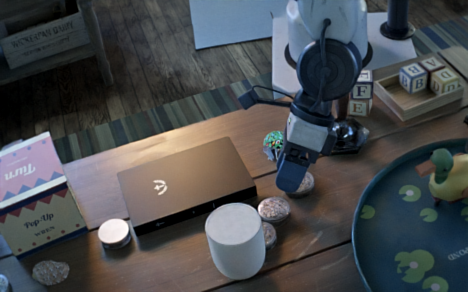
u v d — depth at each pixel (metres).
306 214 0.963
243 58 2.661
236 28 2.846
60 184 0.897
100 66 2.553
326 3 0.811
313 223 0.947
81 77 2.712
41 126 2.471
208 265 0.909
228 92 2.477
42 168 0.926
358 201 0.943
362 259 0.876
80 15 2.453
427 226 0.906
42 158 0.945
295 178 0.893
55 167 0.925
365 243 0.898
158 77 2.629
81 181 1.082
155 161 1.060
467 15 2.746
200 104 2.439
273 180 1.029
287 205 0.959
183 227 0.973
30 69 2.455
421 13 2.795
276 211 0.950
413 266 0.853
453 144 1.027
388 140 1.069
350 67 0.821
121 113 2.467
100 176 1.087
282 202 0.963
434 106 1.112
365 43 1.334
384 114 1.123
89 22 2.390
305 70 0.839
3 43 2.391
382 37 1.425
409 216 0.926
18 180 0.912
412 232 0.901
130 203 0.989
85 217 1.013
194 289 0.878
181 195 0.990
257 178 1.042
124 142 2.318
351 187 0.995
